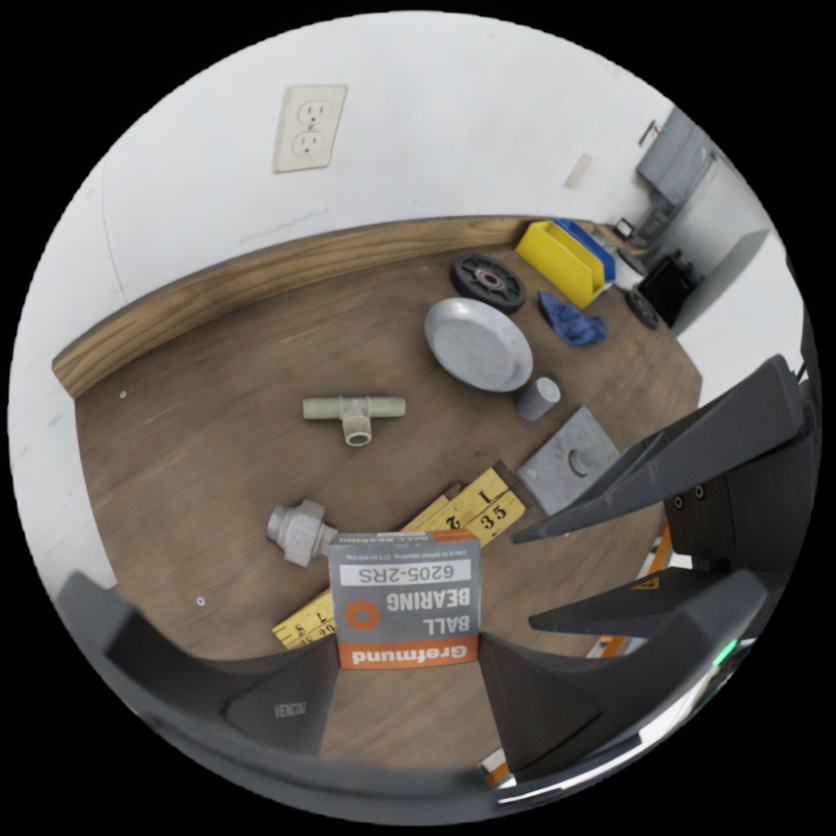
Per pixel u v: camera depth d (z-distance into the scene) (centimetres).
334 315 39.1
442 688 23.0
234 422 29.3
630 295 70.0
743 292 62.7
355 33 10.8
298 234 34.3
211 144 16.7
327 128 22.6
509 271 52.3
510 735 6.3
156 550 21.2
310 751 5.6
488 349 42.5
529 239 58.0
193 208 21.7
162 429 26.3
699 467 6.7
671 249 213.5
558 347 49.9
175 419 27.2
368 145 27.9
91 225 12.5
